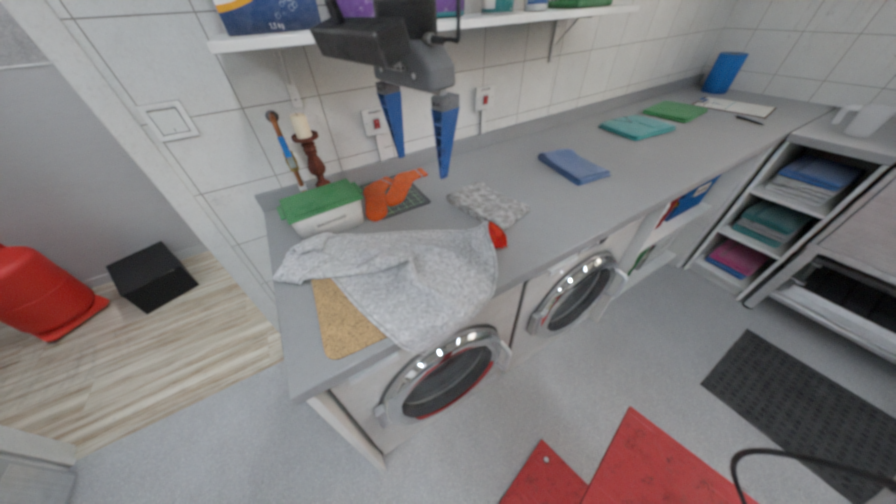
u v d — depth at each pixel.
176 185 0.748
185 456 1.146
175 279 1.736
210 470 1.108
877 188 1.050
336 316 0.579
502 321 0.944
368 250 0.695
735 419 1.169
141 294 1.629
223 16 0.526
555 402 1.245
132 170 1.652
